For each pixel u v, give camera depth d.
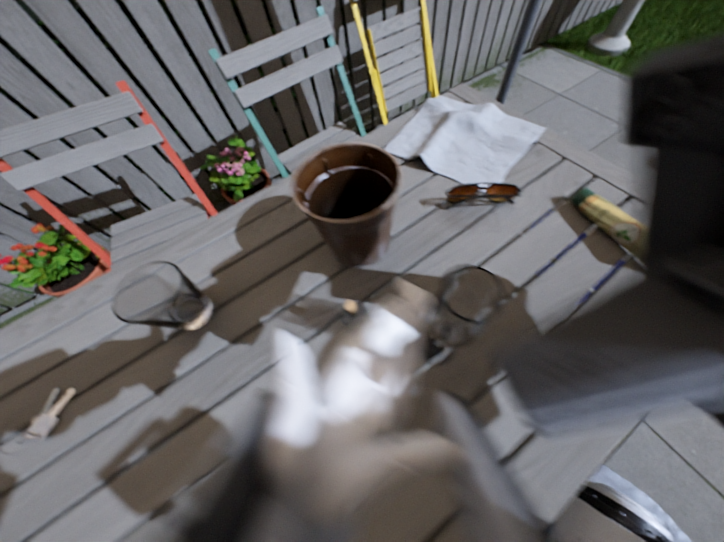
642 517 0.391
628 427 0.343
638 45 2.112
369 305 0.447
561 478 0.323
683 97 0.130
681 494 0.852
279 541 0.078
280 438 0.077
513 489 0.060
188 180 0.865
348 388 0.105
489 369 0.387
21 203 1.053
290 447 0.077
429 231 0.511
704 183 0.060
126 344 0.444
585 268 0.452
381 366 0.116
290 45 0.832
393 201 0.349
